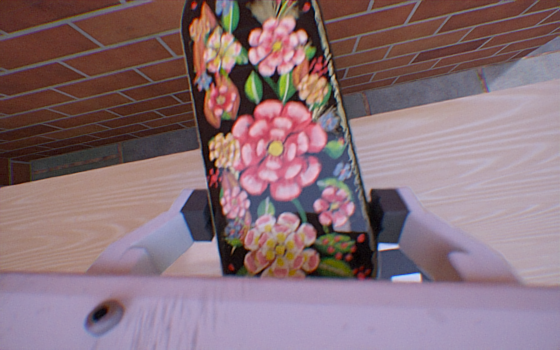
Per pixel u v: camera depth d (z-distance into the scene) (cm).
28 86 53.0
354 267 8.0
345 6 46.0
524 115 18.8
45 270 21.6
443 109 19.5
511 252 17.8
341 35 54.9
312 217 8.2
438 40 64.8
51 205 22.3
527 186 18.2
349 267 8.0
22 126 71.4
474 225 18.3
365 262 8.0
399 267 18.5
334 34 54.0
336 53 62.1
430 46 67.3
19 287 5.4
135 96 65.7
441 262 7.2
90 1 35.6
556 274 17.3
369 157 19.7
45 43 42.0
